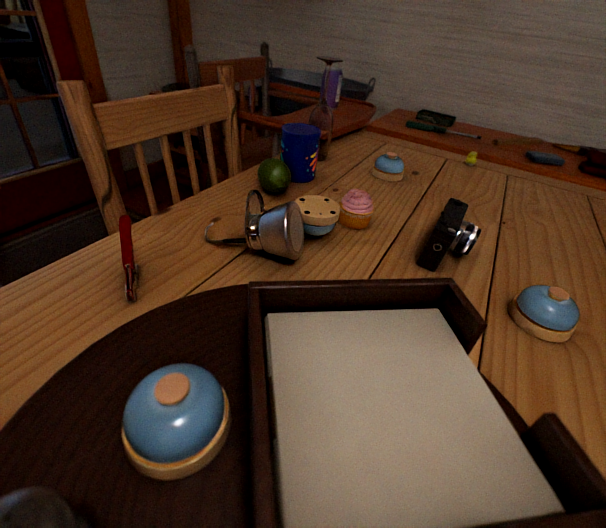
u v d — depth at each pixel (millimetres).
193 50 991
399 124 1430
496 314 446
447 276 502
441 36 1477
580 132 1402
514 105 1467
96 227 1794
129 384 276
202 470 232
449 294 299
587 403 350
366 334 274
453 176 836
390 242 562
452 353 268
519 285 502
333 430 209
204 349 311
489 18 1371
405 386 239
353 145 951
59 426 245
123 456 234
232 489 225
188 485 224
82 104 587
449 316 299
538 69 1372
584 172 1156
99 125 633
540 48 1339
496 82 1460
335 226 585
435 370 253
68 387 269
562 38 1295
